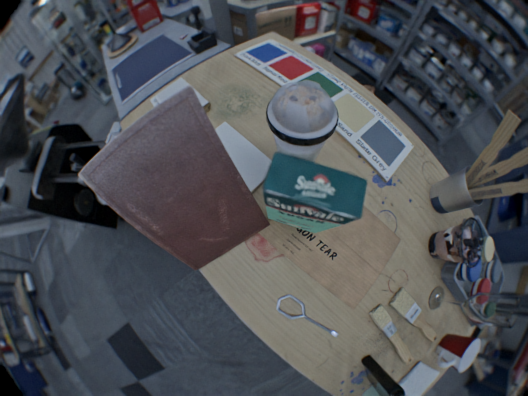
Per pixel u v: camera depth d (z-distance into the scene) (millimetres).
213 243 274
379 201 335
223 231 270
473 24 352
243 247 314
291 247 310
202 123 170
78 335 863
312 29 1049
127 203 172
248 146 350
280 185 153
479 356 478
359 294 286
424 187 343
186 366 925
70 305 954
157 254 1155
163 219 208
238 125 377
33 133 354
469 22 373
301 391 878
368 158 349
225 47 493
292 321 279
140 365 881
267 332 274
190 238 247
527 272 475
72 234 1162
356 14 1117
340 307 285
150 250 1161
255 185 330
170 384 853
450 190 268
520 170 824
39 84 1761
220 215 250
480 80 679
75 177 403
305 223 233
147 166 165
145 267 1126
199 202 222
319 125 211
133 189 168
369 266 299
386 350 253
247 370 939
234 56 444
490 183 1314
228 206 248
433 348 238
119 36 501
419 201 334
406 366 234
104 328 946
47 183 369
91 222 772
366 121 374
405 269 298
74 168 368
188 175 195
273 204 193
